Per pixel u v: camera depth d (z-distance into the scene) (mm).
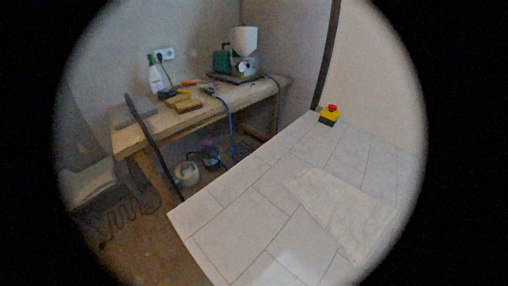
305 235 242
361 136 490
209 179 1268
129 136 478
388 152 410
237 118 1753
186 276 667
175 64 952
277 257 214
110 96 732
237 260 213
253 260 213
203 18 914
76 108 594
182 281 640
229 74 1024
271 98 1312
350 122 562
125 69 731
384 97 415
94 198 663
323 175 342
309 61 910
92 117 692
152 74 759
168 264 712
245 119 1737
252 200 309
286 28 902
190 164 1097
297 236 242
